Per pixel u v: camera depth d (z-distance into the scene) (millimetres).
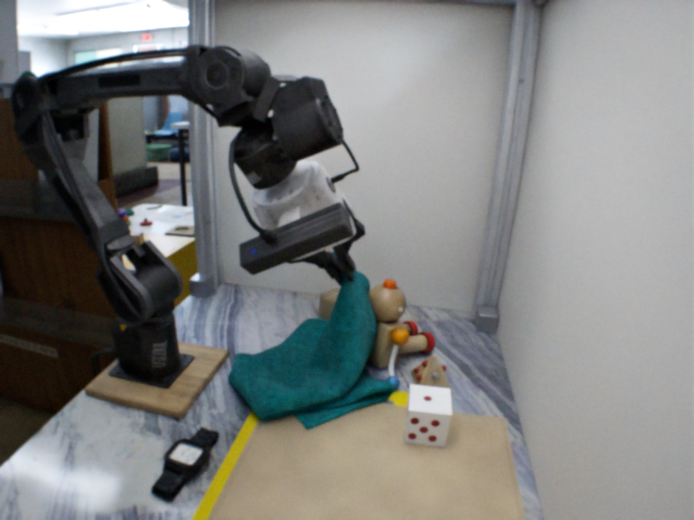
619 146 340
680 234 243
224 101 402
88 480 410
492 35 665
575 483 347
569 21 475
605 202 365
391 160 768
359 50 708
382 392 585
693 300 223
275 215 484
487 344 735
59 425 479
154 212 2194
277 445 490
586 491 322
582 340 386
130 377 560
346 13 688
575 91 455
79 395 537
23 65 4257
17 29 3740
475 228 788
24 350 1324
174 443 454
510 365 642
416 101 724
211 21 709
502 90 694
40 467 413
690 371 217
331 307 752
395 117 740
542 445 449
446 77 702
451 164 754
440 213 788
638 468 253
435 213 790
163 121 8673
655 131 279
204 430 488
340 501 421
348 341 566
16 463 411
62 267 1156
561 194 490
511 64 643
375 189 791
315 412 544
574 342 405
